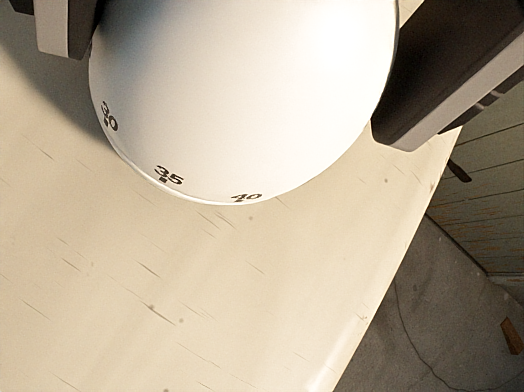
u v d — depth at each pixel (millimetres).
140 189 110
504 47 53
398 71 76
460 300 1268
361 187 136
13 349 93
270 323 118
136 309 105
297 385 118
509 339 1313
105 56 66
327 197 131
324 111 62
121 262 106
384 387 1121
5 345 92
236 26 52
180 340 108
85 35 62
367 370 1108
